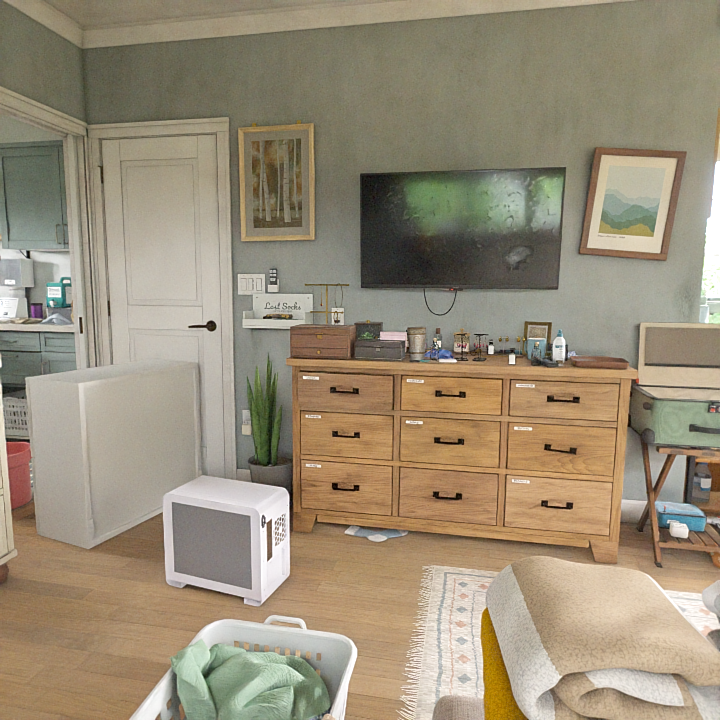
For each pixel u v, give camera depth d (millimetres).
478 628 1893
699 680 585
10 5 2587
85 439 2398
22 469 2901
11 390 4055
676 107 2517
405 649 1788
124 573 2244
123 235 3158
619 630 625
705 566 2344
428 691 1595
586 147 2613
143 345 3225
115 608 2000
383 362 2415
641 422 2421
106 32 2977
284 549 2130
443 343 2868
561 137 2629
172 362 3024
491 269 2607
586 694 612
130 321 3219
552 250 2536
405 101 2750
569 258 2692
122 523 2639
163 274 3141
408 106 2751
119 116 3066
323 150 2864
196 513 2070
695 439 2262
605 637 611
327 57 2799
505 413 2367
